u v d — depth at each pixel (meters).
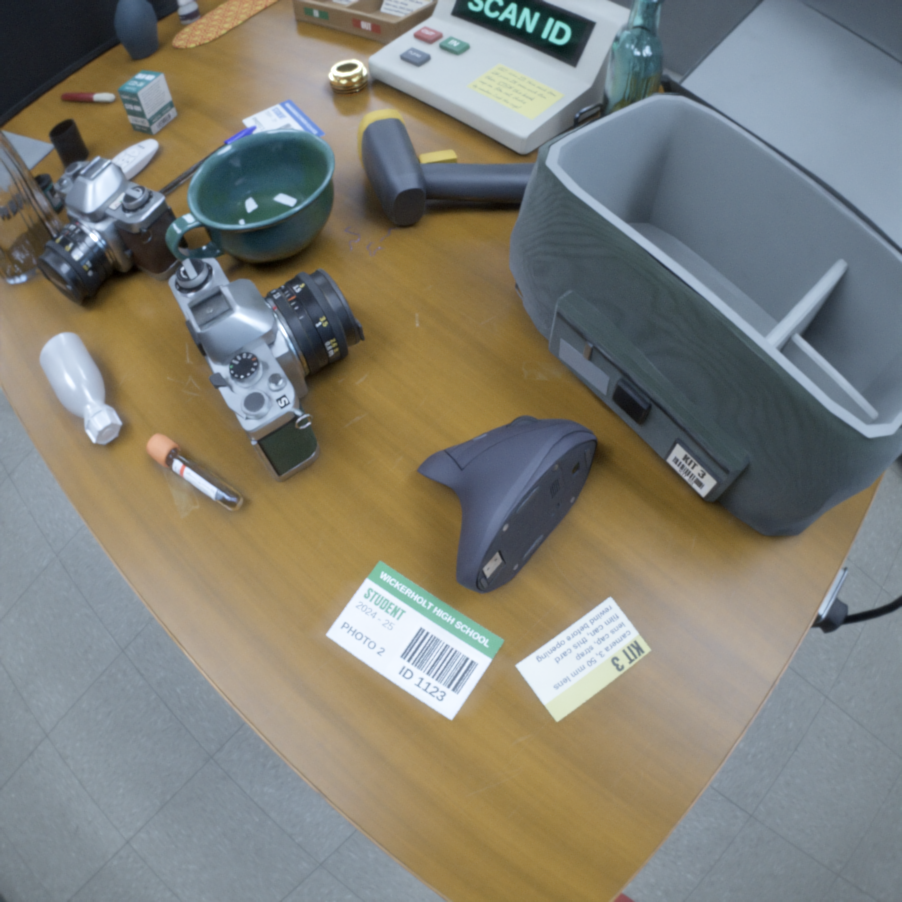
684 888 0.982
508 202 0.483
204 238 0.488
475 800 0.312
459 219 0.491
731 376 0.299
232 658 0.345
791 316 0.323
